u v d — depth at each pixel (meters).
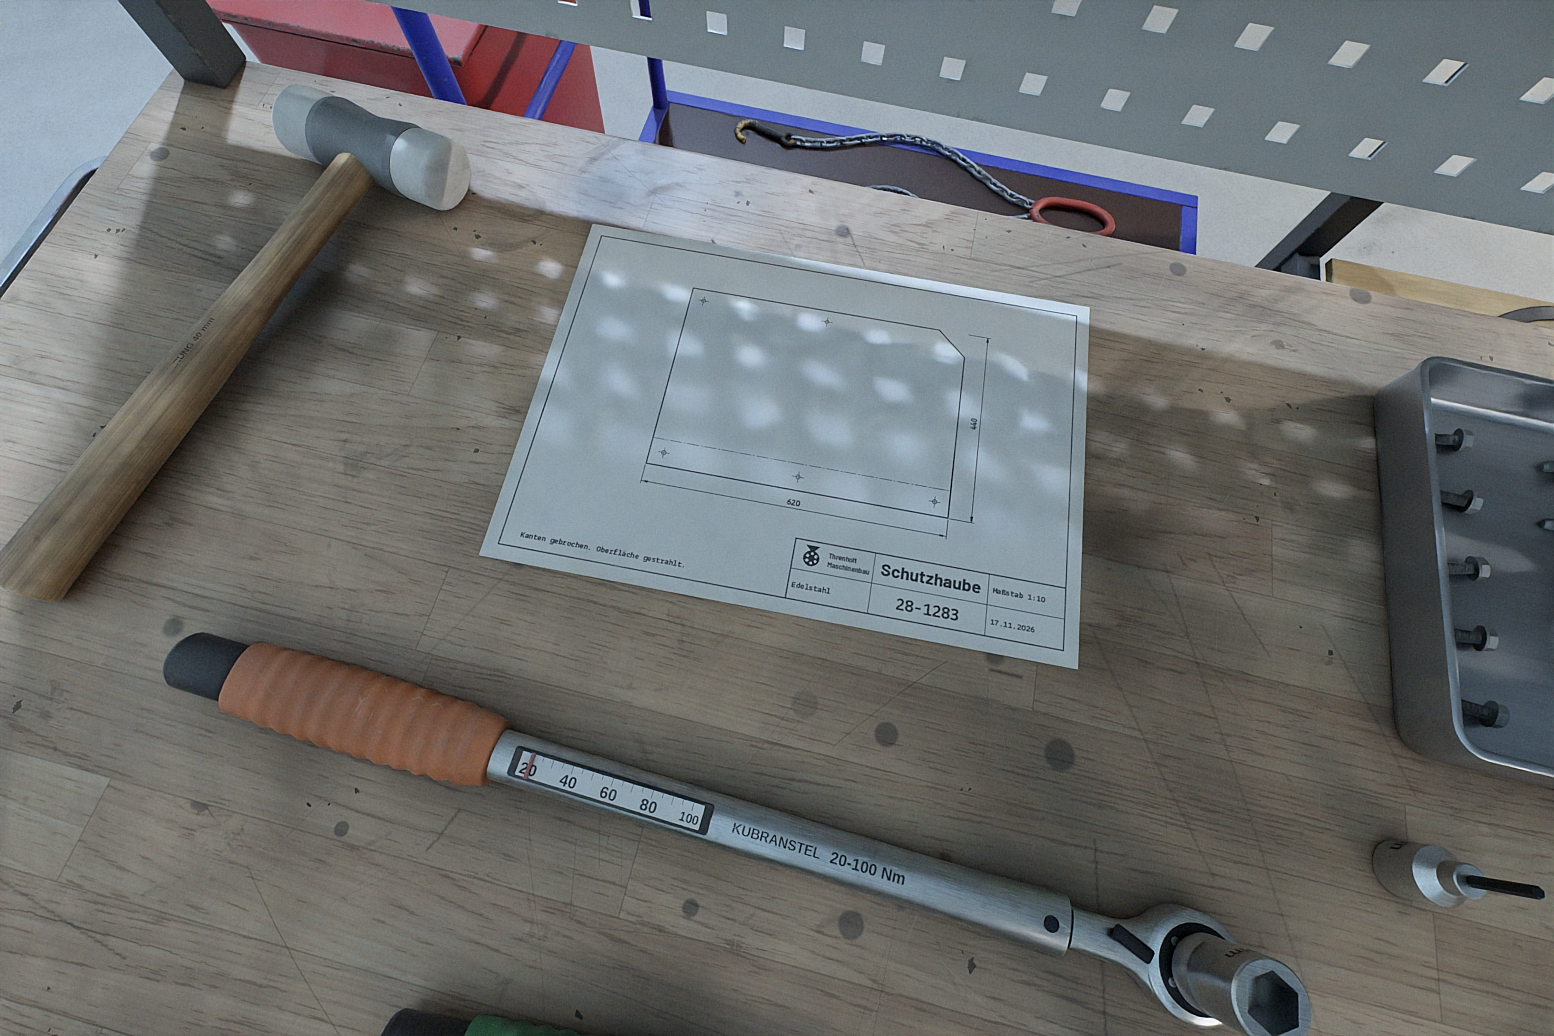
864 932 0.299
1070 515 0.365
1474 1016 0.293
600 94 1.615
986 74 0.329
